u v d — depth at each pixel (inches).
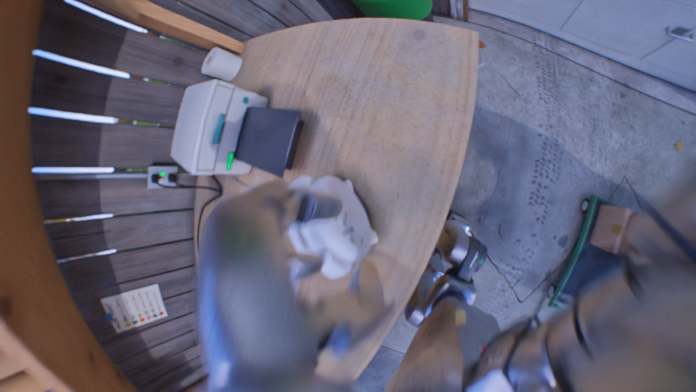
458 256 17.88
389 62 12.54
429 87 11.56
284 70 16.55
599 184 21.97
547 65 26.37
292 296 2.38
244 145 15.59
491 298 37.59
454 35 10.20
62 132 5.40
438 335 8.67
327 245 9.22
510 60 31.99
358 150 13.87
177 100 17.54
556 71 25.25
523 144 33.85
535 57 27.81
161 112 16.05
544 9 17.90
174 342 21.42
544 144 30.83
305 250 8.33
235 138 15.33
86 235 8.88
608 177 20.19
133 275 15.28
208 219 2.90
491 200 38.47
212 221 2.65
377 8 27.51
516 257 35.18
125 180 13.64
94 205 9.80
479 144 39.11
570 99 24.56
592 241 19.22
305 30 15.53
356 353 14.59
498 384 3.05
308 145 15.54
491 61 34.74
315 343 2.53
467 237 18.49
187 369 23.34
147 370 14.22
